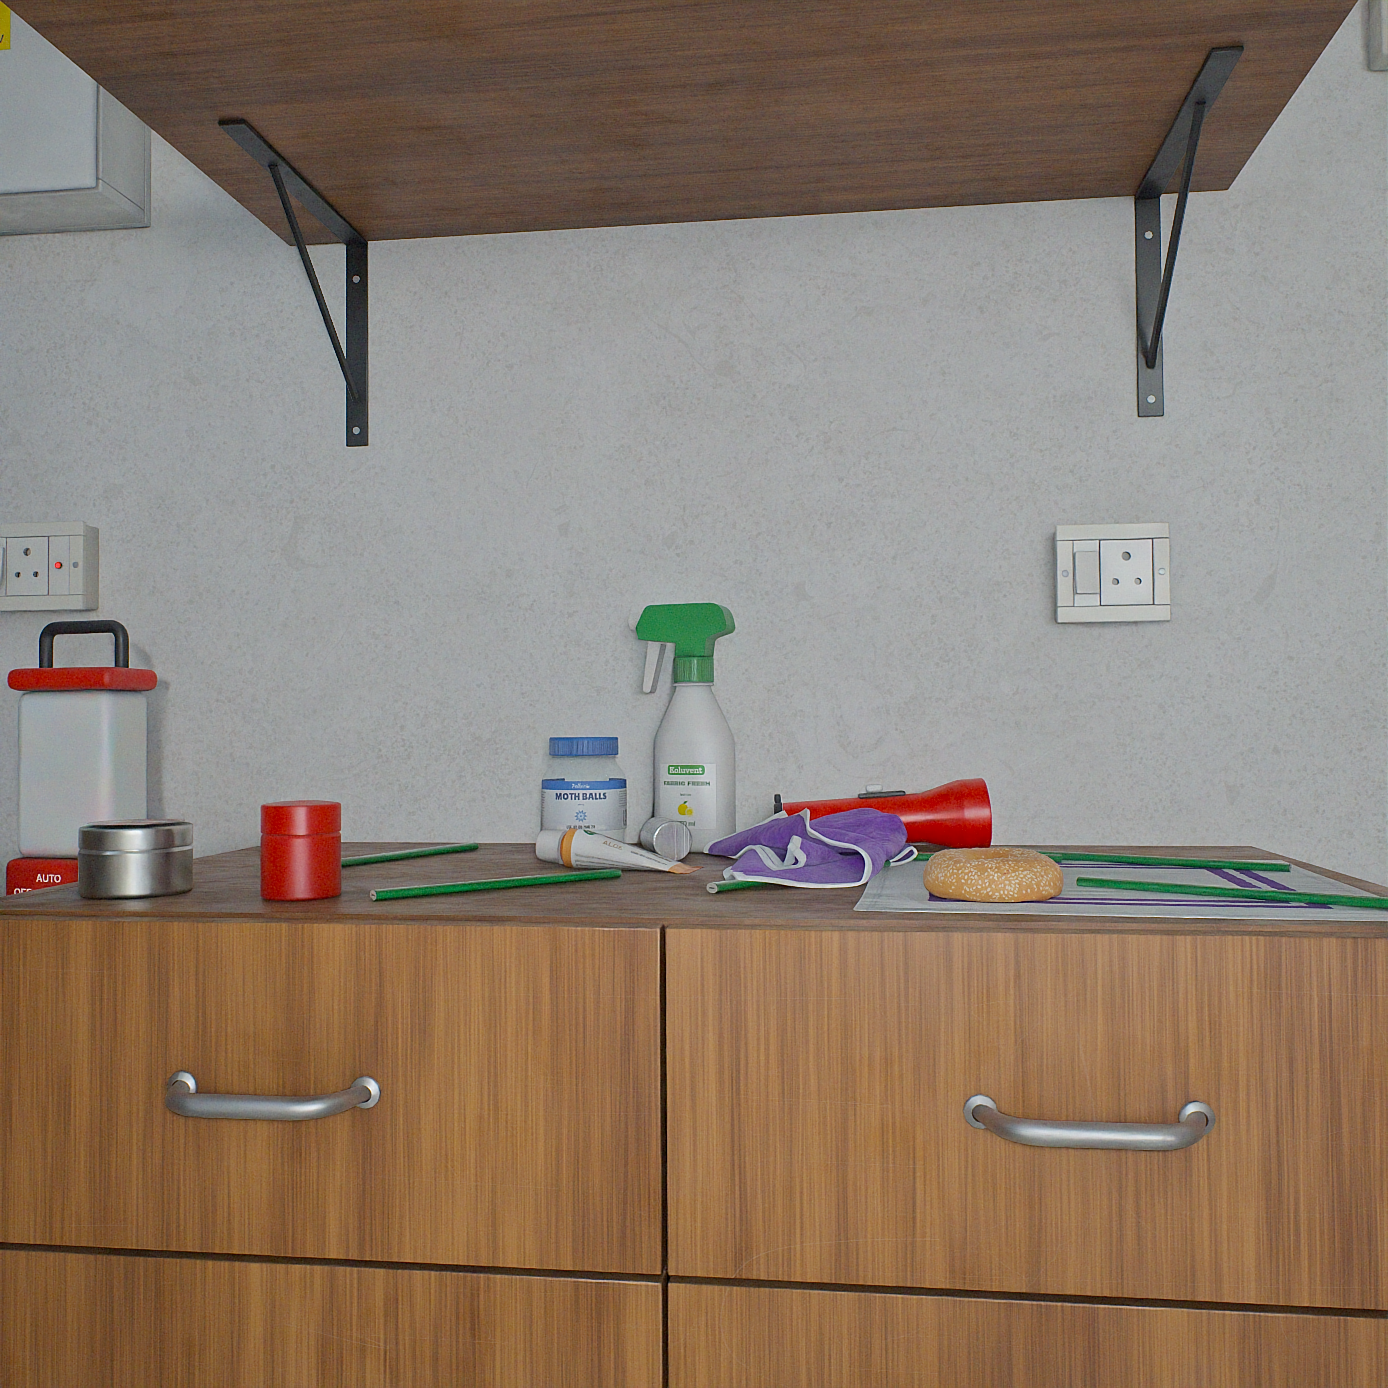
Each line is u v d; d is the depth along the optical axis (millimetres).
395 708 1206
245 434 1232
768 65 900
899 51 883
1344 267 1104
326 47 872
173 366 1244
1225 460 1113
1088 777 1122
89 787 1102
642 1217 688
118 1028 729
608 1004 693
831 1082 676
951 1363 665
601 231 1191
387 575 1210
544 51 880
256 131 993
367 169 1062
